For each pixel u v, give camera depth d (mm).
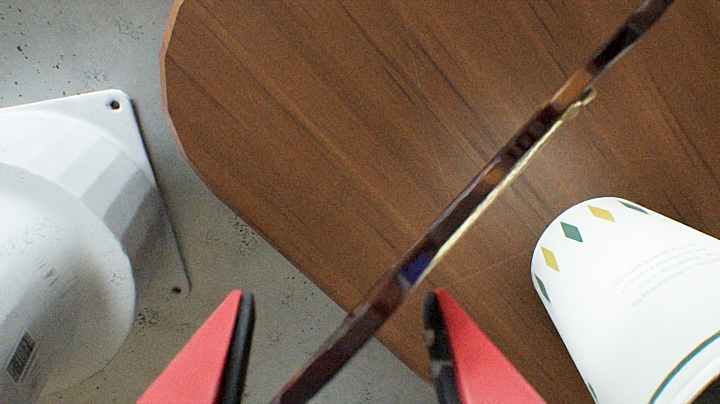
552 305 223
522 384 77
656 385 151
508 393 76
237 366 83
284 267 339
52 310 213
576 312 199
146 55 281
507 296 254
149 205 287
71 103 281
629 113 226
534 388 278
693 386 138
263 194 219
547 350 269
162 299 331
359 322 68
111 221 240
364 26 199
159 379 77
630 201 243
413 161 222
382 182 224
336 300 243
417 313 251
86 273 240
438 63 208
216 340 85
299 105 207
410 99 212
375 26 200
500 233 240
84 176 244
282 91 204
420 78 209
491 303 254
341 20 197
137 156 295
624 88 222
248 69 200
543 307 259
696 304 156
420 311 251
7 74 276
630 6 209
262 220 223
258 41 196
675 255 179
